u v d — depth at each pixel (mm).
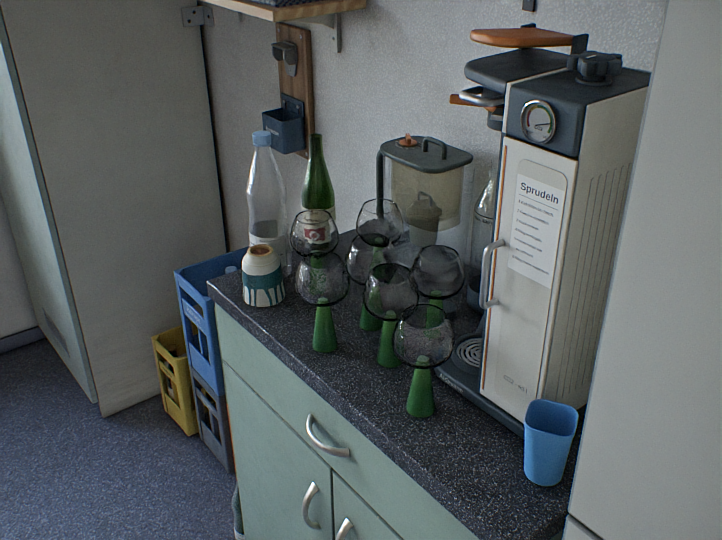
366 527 1200
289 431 1338
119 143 2064
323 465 1262
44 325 2638
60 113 1933
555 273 871
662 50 533
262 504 1594
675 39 523
